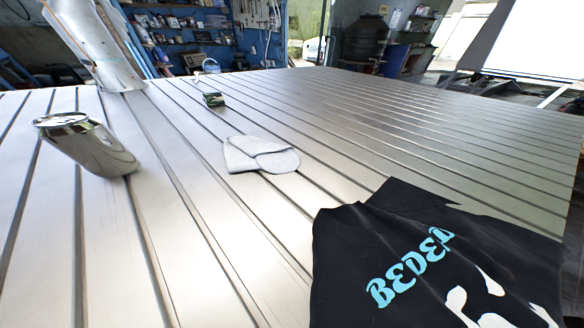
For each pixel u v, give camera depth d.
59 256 0.207
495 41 1.686
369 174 0.346
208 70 3.442
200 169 0.339
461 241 0.212
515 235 0.248
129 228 0.238
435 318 0.155
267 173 0.337
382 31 3.102
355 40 3.245
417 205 0.285
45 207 0.259
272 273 0.201
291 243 0.230
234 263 0.208
